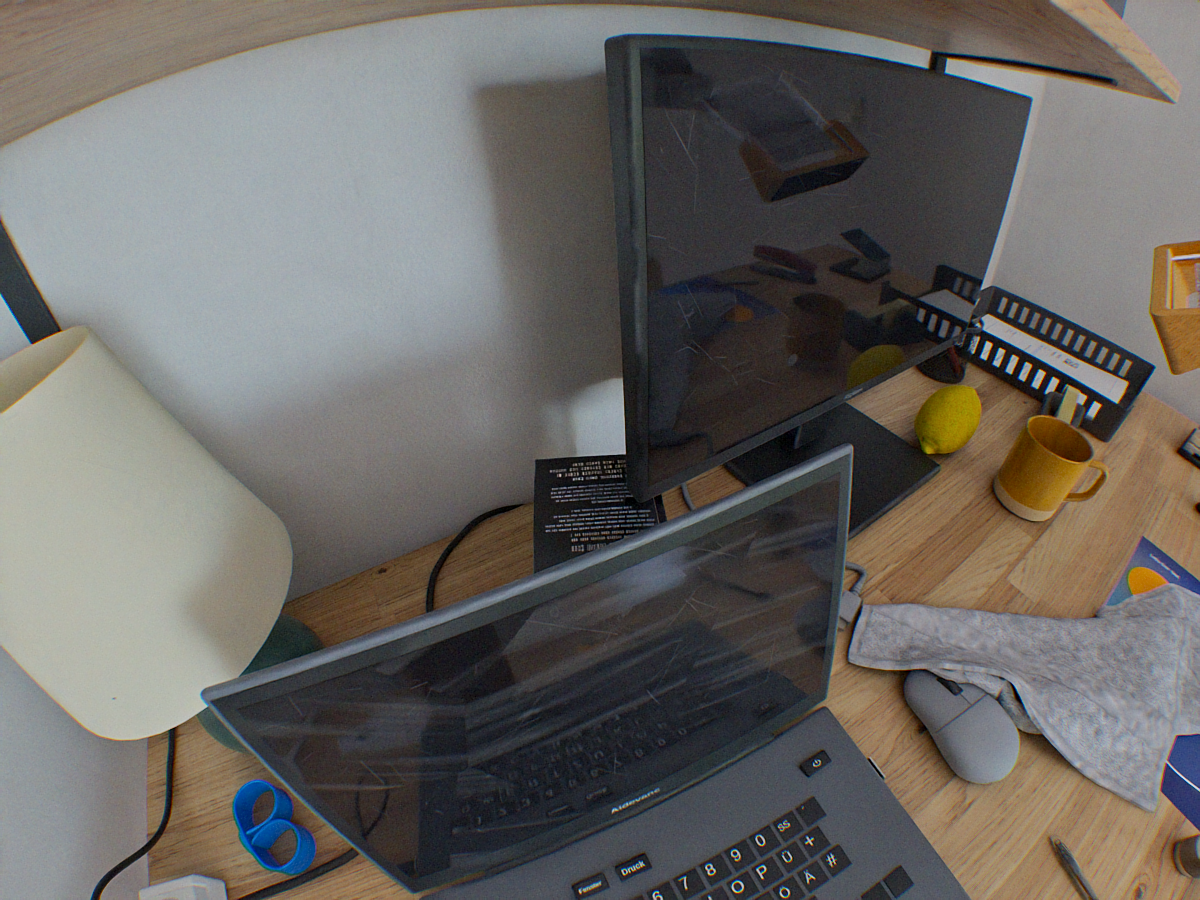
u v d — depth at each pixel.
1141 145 0.472
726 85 0.219
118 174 0.214
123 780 0.297
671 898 0.243
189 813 0.290
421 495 0.485
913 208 0.353
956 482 0.503
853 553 0.449
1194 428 0.507
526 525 0.515
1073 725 0.263
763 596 0.248
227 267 0.285
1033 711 0.271
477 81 0.291
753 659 0.266
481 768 0.219
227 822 0.289
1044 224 0.687
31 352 0.187
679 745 0.272
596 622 0.211
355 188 0.299
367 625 0.432
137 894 0.238
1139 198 0.513
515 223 0.371
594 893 0.247
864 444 0.548
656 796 0.289
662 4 0.291
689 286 0.290
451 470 0.486
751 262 0.302
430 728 0.199
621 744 0.250
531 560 0.480
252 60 0.218
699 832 0.273
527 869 0.263
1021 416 0.581
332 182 0.289
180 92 0.208
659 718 0.253
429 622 0.182
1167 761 0.233
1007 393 0.624
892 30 0.327
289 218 0.288
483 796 0.228
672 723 0.260
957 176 0.358
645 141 0.221
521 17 0.274
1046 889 0.203
